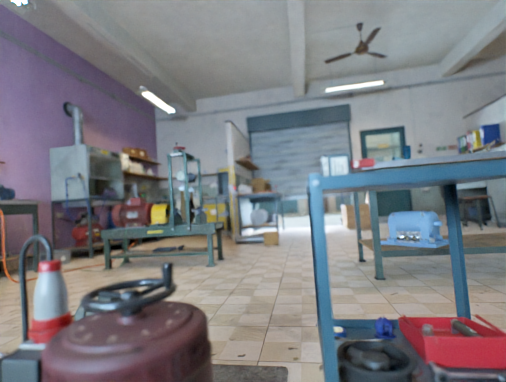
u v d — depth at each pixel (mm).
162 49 4987
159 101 5469
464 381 651
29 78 4016
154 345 499
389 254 1986
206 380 563
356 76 6606
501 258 2359
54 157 4214
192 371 530
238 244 4466
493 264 2186
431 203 6208
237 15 4243
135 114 6603
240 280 2241
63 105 4563
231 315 1521
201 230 2922
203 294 1937
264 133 6861
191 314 626
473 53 5287
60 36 4440
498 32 4640
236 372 976
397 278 1992
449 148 6164
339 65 6035
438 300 1527
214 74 6043
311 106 6774
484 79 6105
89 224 4060
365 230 5185
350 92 6592
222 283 2189
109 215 4970
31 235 3860
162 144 7463
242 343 1198
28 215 3840
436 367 657
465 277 883
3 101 3631
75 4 3400
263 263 2844
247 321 1426
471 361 694
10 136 3684
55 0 3310
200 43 4888
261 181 5593
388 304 1520
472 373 677
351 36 4996
